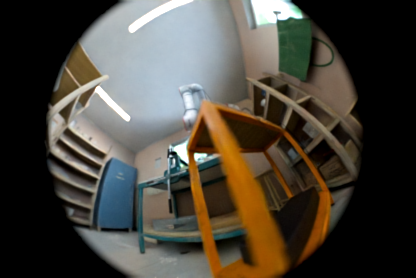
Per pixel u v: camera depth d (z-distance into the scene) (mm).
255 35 804
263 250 65
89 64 317
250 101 2121
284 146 1206
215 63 1476
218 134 236
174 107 2004
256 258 66
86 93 464
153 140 2587
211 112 301
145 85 1462
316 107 585
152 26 749
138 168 2285
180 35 988
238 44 1225
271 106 1117
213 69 1561
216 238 403
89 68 340
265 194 970
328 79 315
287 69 681
